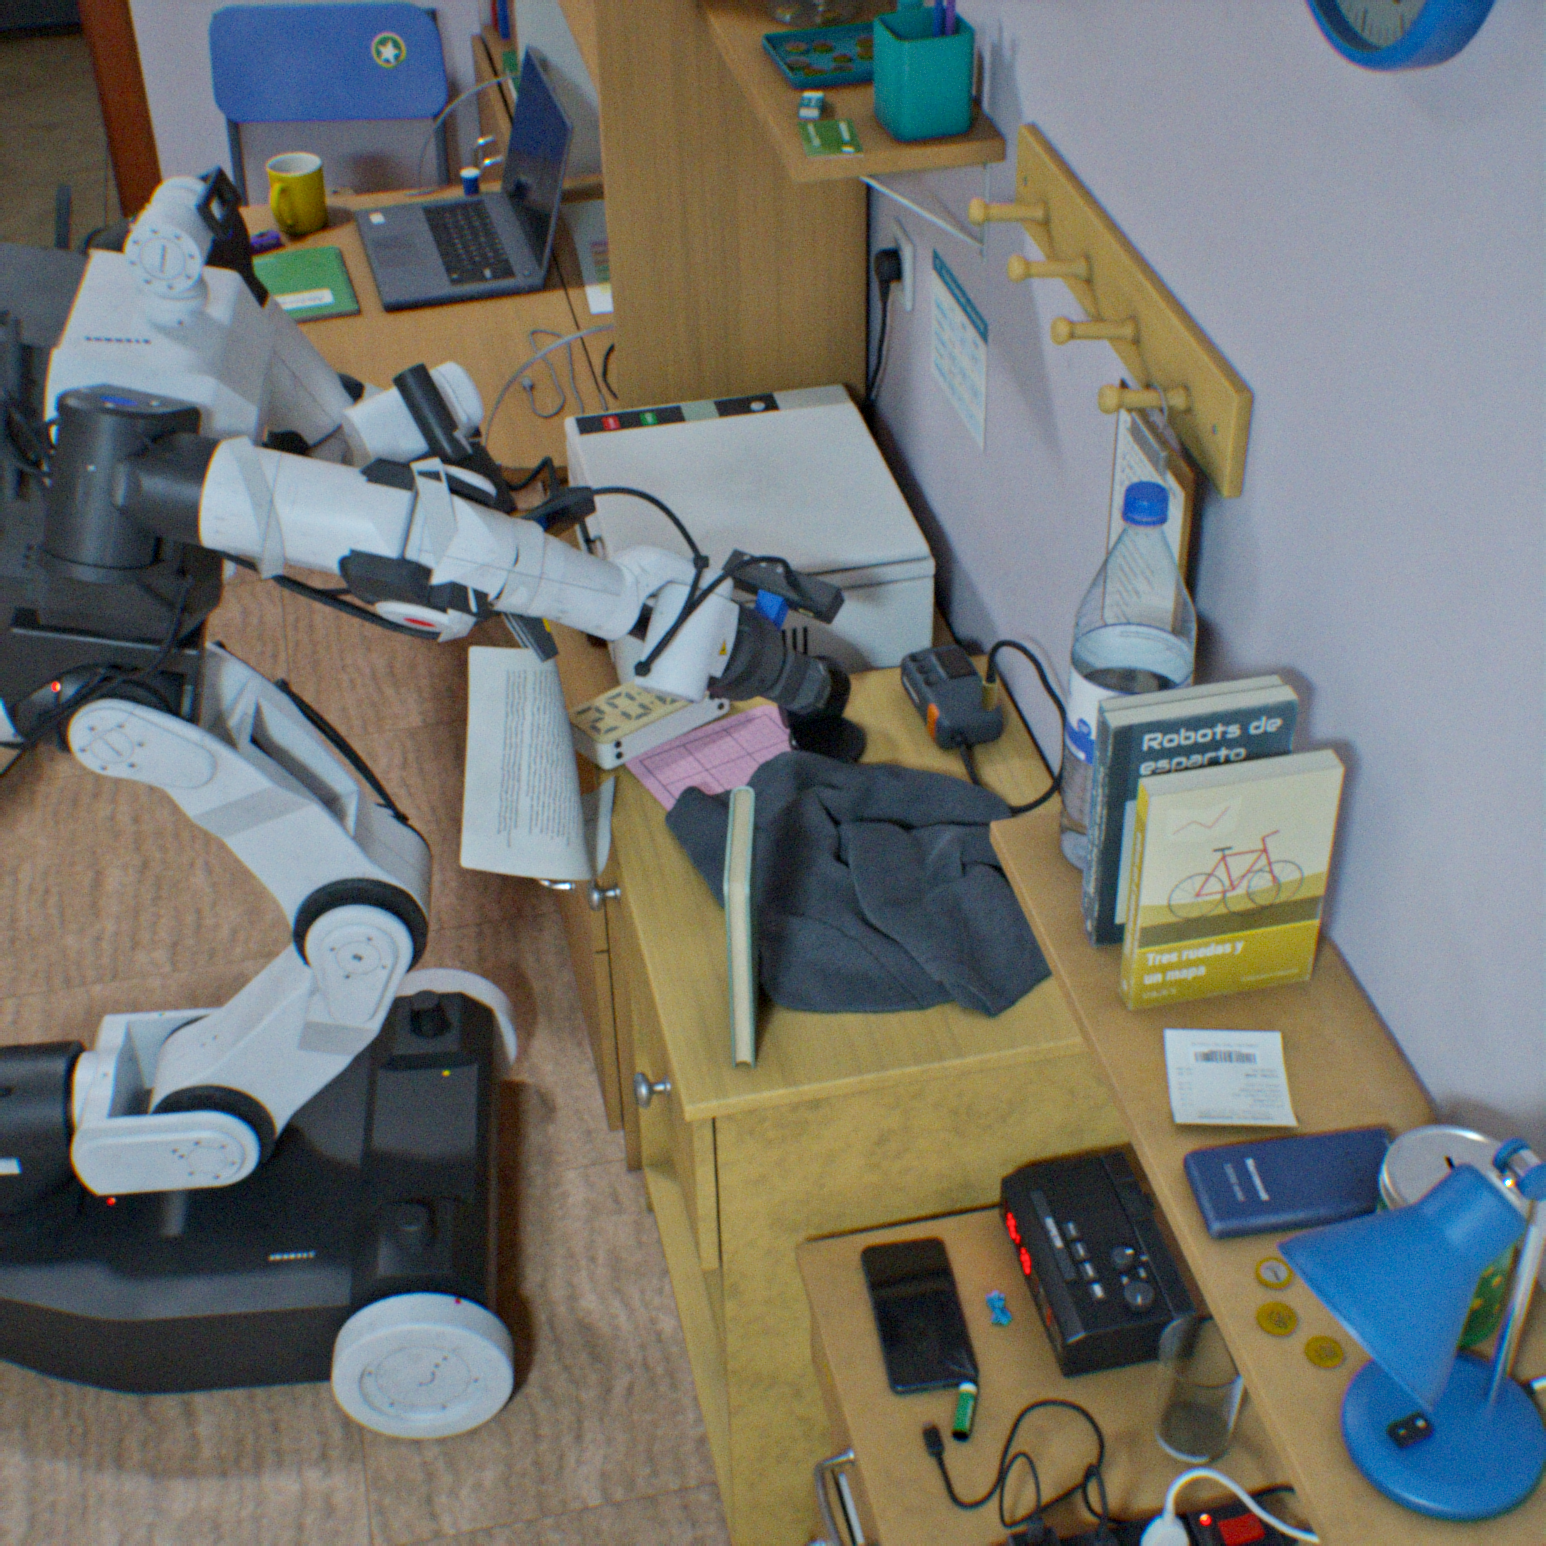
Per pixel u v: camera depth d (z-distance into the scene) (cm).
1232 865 158.5
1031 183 212.9
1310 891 161.6
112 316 207.5
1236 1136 154.9
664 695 214.0
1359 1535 130.5
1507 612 139.1
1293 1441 135.6
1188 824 155.3
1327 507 162.6
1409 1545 129.9
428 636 200.3
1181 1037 161.8
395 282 328.0
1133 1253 198.9
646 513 256.7
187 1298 259.3
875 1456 189.9
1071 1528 184.1
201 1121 258.5
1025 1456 171.3
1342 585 162.0
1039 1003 209.0
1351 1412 135.3
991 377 241.0
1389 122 144.9
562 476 290.3
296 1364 263.6
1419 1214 121.8
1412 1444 132.6
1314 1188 149.0
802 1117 204.5
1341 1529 130.8
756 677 218.1
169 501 190.5
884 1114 206.5
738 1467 232.1
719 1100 200.2
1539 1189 121.8
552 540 199.6
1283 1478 187.5
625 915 237.2
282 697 244.3
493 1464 261.2
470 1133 275.6
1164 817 154.5
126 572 193.4
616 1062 284.4
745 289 280.4
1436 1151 139.2
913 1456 189.8
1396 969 162.5
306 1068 260.2
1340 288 155.3
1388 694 157.2
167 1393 264.8
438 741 370.1
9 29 633.7
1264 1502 181.2
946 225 233.7
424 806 356.8
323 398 237.9
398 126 429.5
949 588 271.3
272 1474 260.7
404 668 386.6
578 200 353.3
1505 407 135.7
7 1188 264.2
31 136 572.9
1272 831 157.4
